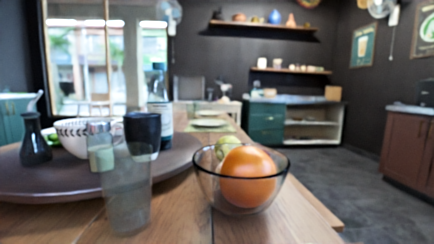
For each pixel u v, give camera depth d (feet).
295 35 10.888
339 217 4.515
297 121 10.521
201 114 4.826
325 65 11.363
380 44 8.193
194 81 10.690
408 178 5.473
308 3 10.478
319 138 11.335
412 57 6.777
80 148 1.201
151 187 1.195
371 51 8.673
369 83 8.834
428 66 6.281
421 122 5.004
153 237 0.777
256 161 0.883
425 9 6.304
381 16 7.506
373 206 4.966
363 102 9.204
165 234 0.797
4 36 8.313
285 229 0.845
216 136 2.650
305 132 11.914
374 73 8.543
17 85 9.050
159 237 0.779
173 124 3.524
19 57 9.103
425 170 4.991
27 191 0.842
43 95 10.128
